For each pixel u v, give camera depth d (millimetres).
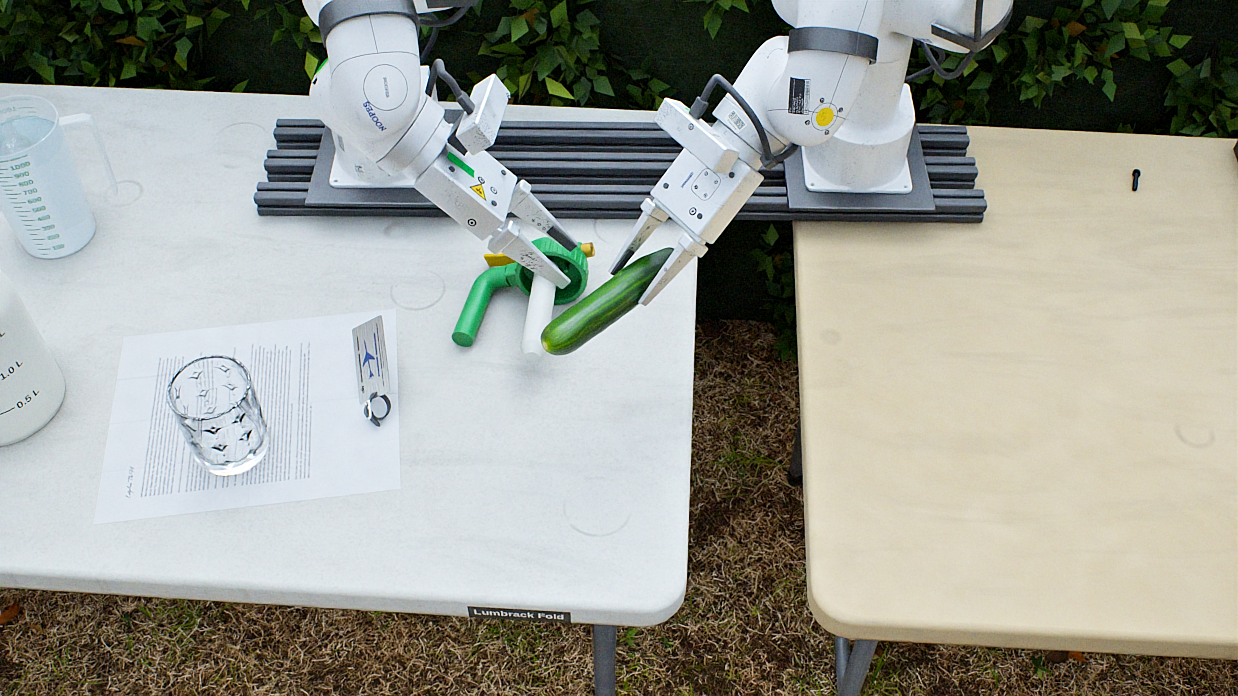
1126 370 1334
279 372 1323
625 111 1618
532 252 1122
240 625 1941
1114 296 1406
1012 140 1585
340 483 1230
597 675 1400
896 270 1430
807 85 1075
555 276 1140
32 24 1785
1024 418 1290
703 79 1884
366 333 1303
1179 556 1182
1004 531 1199
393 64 999
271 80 1937
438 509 1211
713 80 1106
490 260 1418
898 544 1189
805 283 1416
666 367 1332
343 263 1431
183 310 1381
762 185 1518
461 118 1078
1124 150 1575
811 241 1461
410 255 1441
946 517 1209
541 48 1725
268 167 1501
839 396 1308
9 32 1751
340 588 1154
